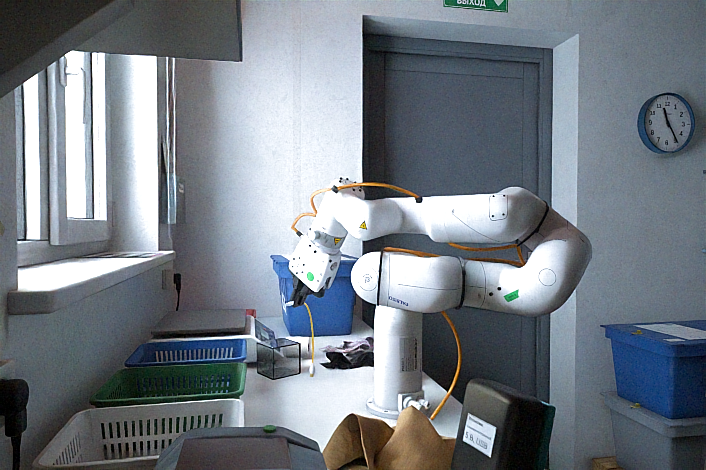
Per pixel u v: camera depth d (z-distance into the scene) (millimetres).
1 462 598
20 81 241
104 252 1539
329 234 1010
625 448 2163
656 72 2327
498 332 2427
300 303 1112
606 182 2289
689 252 2389
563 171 2356
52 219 1115
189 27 307
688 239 2386
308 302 1606
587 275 2281
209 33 316
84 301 900
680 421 1929
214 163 1940
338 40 2024
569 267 749
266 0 1963
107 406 780
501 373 2436
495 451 503
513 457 494
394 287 856
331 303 1623
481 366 2414
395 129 2297
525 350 2457
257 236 1980
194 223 1930
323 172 2026
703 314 2414
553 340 2442
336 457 733
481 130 2382
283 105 1987
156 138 1613
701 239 2401
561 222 868
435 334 2362
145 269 1182
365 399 1037
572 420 2301
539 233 884
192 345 1176
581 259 779
